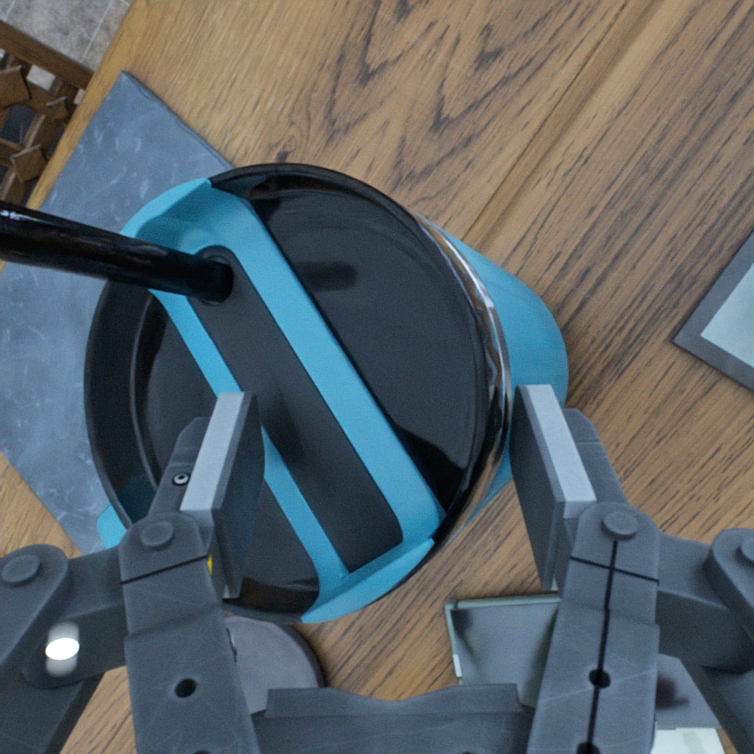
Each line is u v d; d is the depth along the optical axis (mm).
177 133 452
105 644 102
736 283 334
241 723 73
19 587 96
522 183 376
